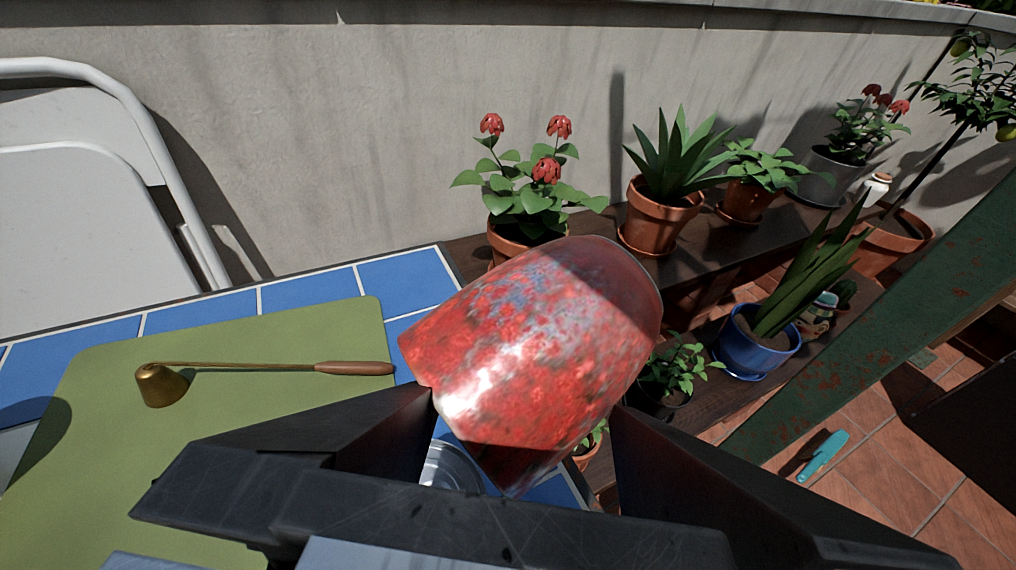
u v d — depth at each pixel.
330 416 0.072
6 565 0.224
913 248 1.469
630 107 0.958
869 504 0.990
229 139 0.616
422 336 0.136
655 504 0.095
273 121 0.628
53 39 0.460
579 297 0.135
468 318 0.134
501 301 0.136
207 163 0.623
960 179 1.548
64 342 0.342
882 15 1.148
